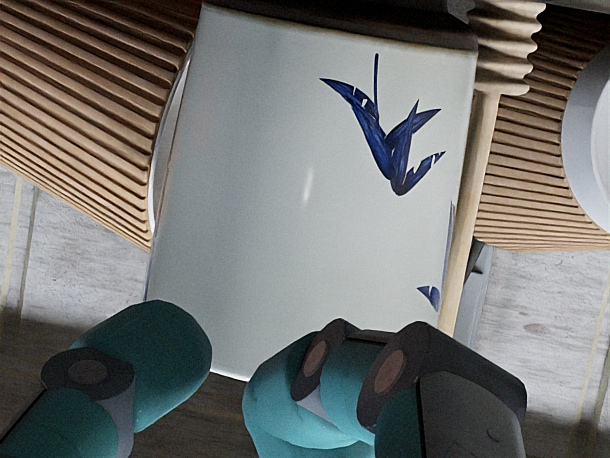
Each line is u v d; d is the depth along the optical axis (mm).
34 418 220
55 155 405
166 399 242
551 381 922
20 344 953
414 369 185
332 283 303
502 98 479
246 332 305
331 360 216
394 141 301
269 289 303
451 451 168
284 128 298
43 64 395
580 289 908
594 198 442
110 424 227
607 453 927
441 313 376
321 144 297
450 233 326
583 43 457
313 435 229
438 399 178
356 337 215
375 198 302
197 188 310
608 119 436
